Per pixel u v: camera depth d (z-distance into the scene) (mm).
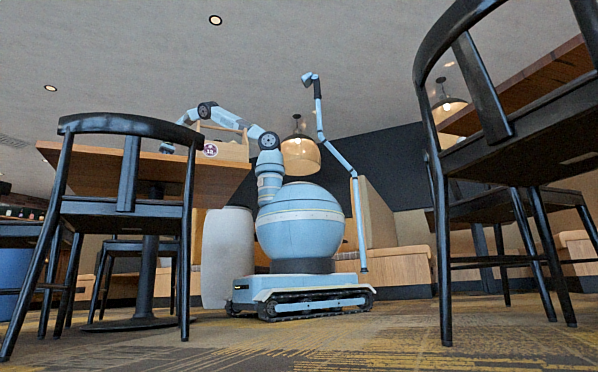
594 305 1391
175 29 3061
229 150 1558
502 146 656
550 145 659
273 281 1542
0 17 2848
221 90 4037
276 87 4037
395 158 5041
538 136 614
